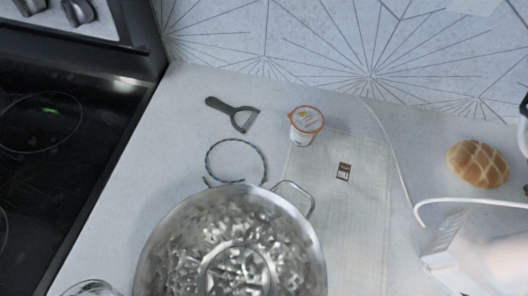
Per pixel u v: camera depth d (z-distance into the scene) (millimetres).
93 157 543
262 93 654
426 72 576
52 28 522
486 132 646
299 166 562
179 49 652
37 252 454
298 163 565
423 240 510
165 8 563
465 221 454
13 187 503
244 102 637
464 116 662
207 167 545
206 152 566
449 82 586
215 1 529
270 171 556
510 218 545
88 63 635
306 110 549
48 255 453
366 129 625
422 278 477
